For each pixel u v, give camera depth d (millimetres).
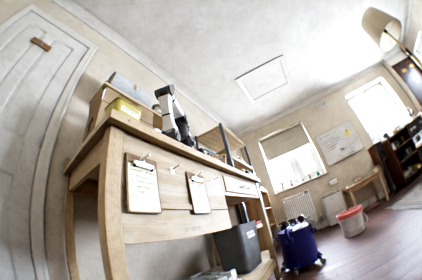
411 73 1529
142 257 790
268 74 2318
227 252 960
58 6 732
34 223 369
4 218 233
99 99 651
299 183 2824
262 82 2448
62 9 782
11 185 336
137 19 1293
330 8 1345
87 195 656
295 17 1516
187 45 1716
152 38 1534
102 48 1204
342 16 1421
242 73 2239
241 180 1107
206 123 2589
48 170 554
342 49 1955
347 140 2391
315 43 1869
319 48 1949
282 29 1670
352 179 2082
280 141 3251
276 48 1925
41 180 492
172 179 544
